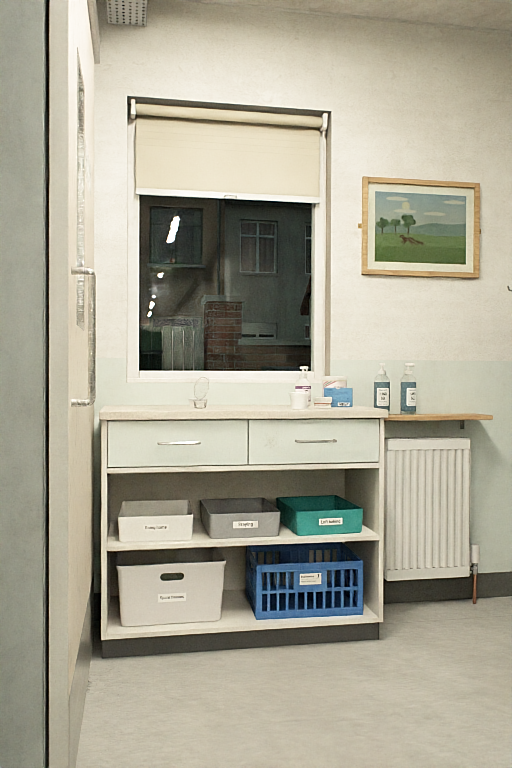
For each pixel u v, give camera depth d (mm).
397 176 2932
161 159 2808
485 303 3011
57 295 1468
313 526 2479
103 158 2714
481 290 3007
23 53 1450
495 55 3006
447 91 2968
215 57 2788
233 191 2862
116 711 1992
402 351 2945
